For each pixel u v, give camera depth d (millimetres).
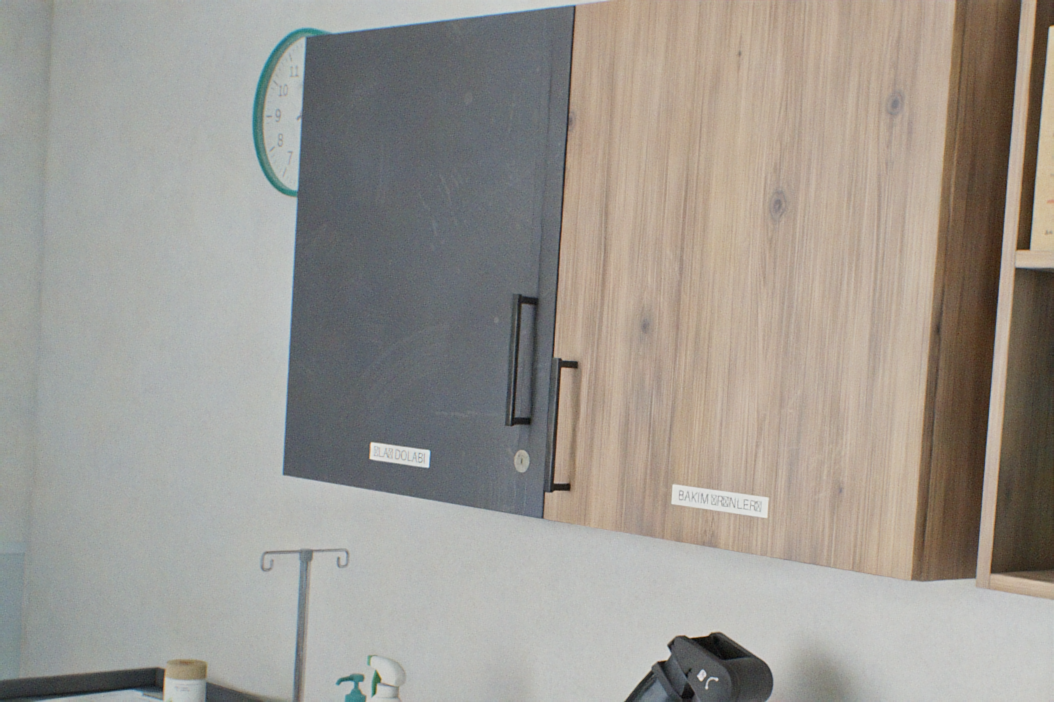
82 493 4025
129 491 3886
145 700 3507
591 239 2429
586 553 2910
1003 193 2119
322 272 2849
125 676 3620
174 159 3757
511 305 2541
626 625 2848
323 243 2847
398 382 2717
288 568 3480
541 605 2984
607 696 2878
